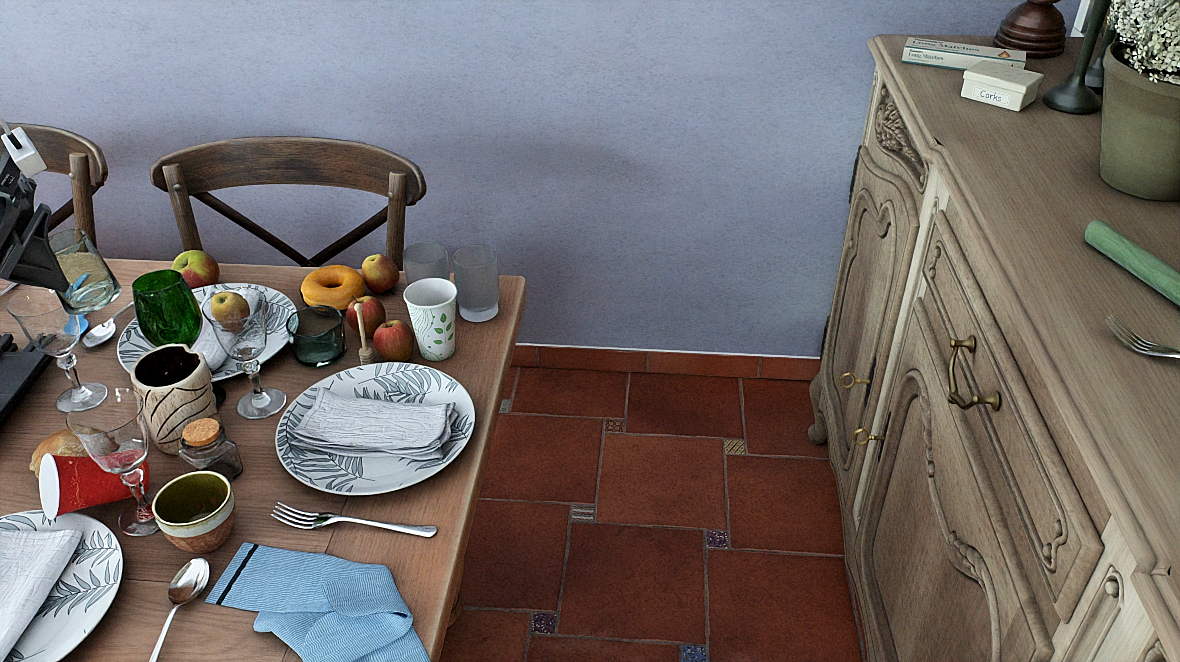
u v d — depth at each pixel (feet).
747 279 7.929
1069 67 5.434
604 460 7.660
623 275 8.007
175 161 5.830
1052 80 5.264
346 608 3.346
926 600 4.404
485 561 6.798
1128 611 2.614
